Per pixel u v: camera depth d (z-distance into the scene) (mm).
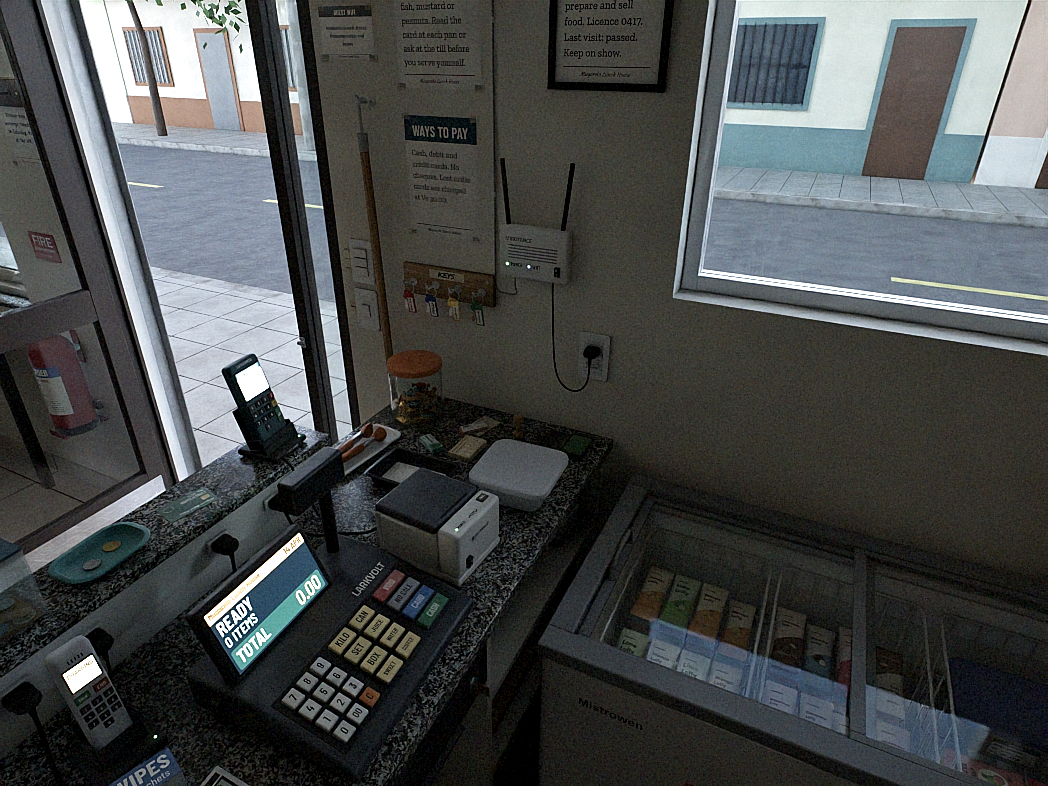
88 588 937
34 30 1935
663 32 1161
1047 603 1199
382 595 1031
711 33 1189
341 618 989
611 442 1571
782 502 1457
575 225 1401
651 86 1207
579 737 1164
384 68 1446
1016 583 1238
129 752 845
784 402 1359
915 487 1312
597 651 1092
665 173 1273
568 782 1237
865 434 1312
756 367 1354
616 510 1429
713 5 1158
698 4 1130
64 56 2061
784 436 1390
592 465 1479
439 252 1586
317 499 1020
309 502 1003
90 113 2207
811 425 1354
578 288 1460
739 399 1400
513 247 1451
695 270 1397
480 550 1167
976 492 1264
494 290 1550
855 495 1375
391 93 1464
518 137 1375
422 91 1428
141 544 997
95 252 2184
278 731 845
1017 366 1145
